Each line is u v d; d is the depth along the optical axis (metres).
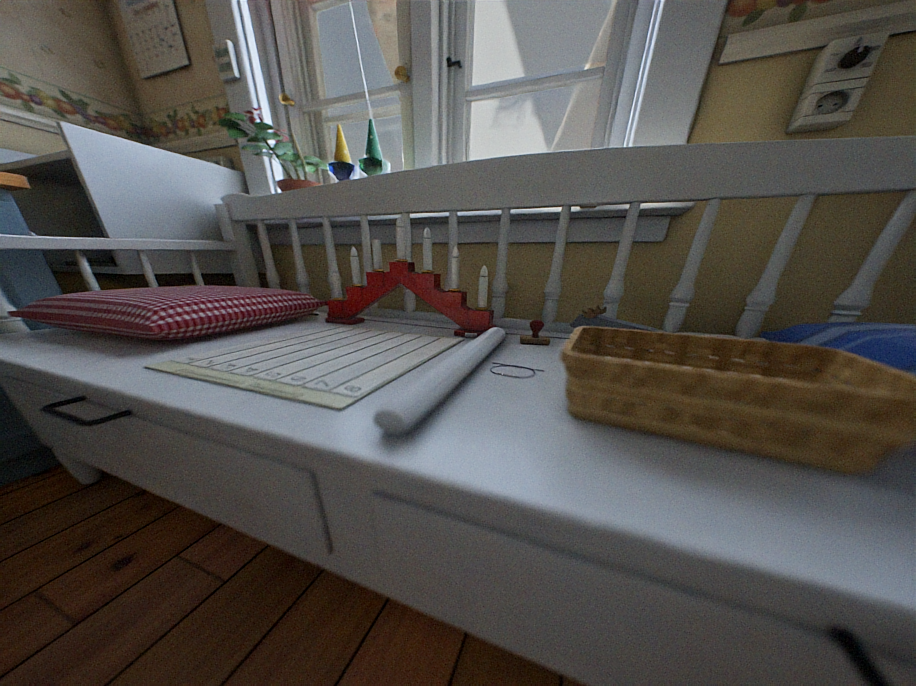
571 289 0.789
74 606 0.455
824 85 0.495
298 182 0.846
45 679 0.376
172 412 0.310
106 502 0.651
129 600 0.465
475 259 0.846
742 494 0.200
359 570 0.364
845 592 0.141
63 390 0.481
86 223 0.975
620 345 0.382
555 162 0.575
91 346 0.511
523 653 0.308
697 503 0.192
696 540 0.165
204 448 0.370
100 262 0.895
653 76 0.573
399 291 0.973
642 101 0.591
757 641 0.195
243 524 0.435
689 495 0.198
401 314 0.833
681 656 0.224
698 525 0.175
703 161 0.503
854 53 0.464
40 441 0.707
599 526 0.175
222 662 0.395
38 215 0.888
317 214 0.802
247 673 0.385
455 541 0.266
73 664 0.390
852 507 0.191
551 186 0.592
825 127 0.528
